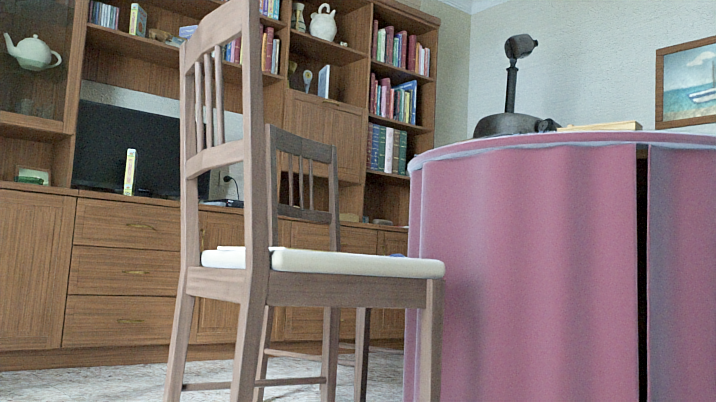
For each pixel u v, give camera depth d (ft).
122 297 8.901
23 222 8.193
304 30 12.231
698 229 4.183
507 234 4.446
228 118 11.754
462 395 4.603
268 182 7.061
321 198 12.927
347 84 13.144
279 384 4.939
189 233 4.604
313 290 3.743
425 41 14.235
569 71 13.821
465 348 4.632
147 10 10.886
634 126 4.643
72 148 9.080
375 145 12.793
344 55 12.699
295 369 9.373
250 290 3.533
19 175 9.111
